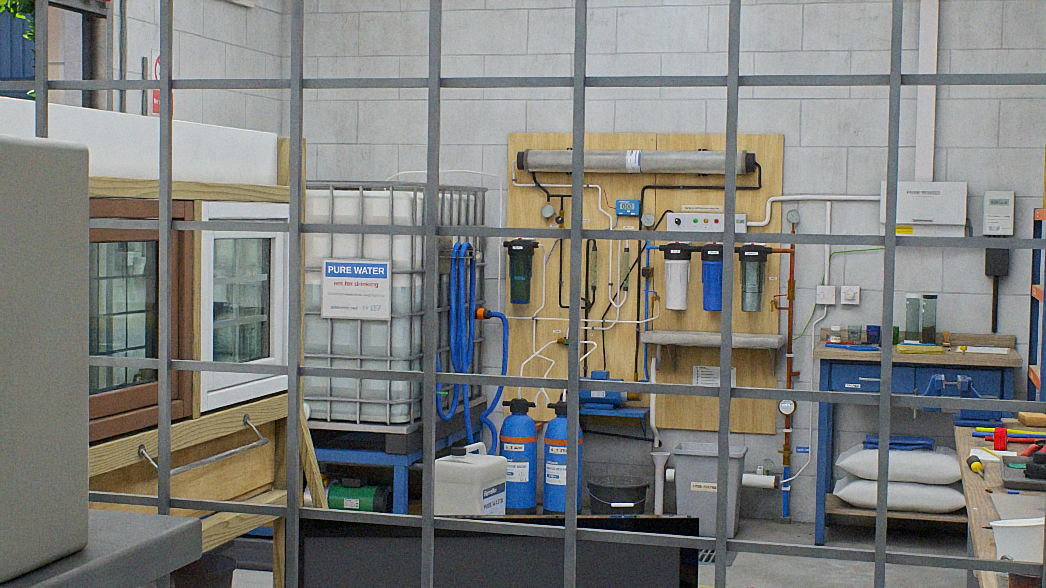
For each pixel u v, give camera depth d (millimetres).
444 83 491
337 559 3585
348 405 6308
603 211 7158
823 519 6517
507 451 6876
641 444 7219
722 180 7035
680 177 7088
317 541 3578
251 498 4498
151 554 447
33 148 395
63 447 415
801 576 5964
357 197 6259
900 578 5960
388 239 6224
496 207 7357
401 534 3589
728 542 473
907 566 6169
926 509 6475
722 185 7036
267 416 4304
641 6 7116
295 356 507
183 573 4373
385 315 6217
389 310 6212
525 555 3626
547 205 7221
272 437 4496
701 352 7102
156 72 6373
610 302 7208
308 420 6358
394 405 6255
